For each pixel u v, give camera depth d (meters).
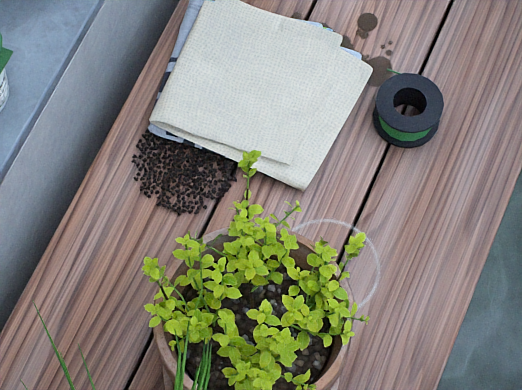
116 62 0.992
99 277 0.899
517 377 1.720
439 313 0.894
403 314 0.893
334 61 0.962
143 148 0.940
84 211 0.919
